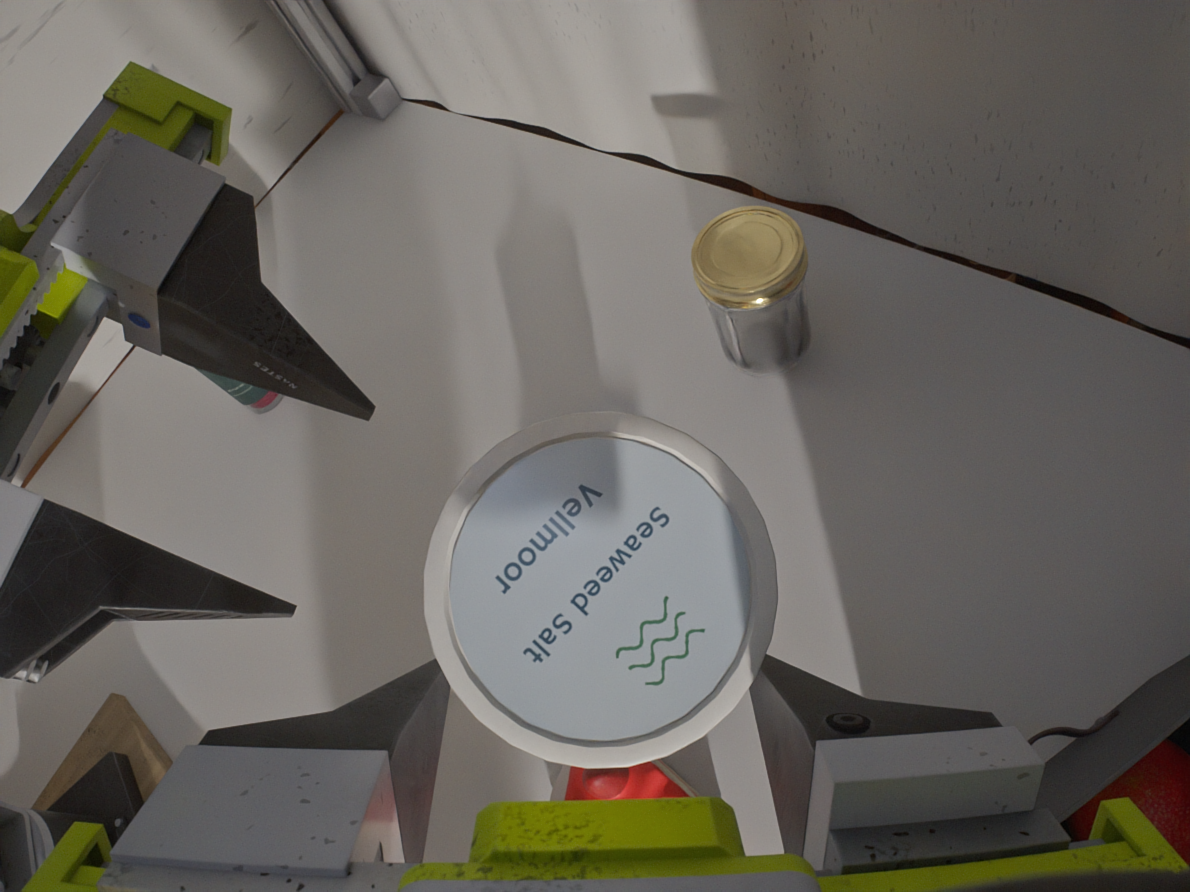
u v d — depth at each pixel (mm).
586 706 169
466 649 171
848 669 459
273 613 179
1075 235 477
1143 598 421
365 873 105
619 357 615
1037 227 493
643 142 695
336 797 118
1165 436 457
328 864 104
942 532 478
